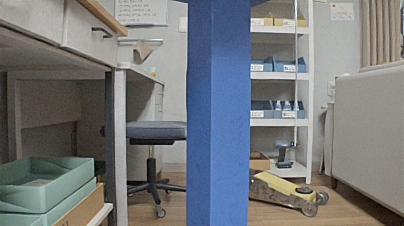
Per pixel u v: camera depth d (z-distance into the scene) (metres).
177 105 2.387
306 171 2.016
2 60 0.921
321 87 2.386
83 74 1.193
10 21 0.441
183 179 2.168
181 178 2.197
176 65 2.373
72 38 0.682
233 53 0.588
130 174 1.986
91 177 1.003
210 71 0.566
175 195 1.785
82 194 0.905
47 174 1.031
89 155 1.978
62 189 0.767
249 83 0.614
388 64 1.426
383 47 2.327
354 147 1.513
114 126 1.112
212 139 0.570
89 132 1.971
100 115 1.966
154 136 1.371
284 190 1.563
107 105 1.082
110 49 0.988
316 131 2.403
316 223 1.335
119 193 1.216
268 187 1.601
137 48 2.226
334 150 1.761
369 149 1.363
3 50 0.741
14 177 0.935
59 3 0.606
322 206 1.564
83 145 1.975
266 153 2.409
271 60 2.099
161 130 1.369
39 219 0.639
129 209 1.524
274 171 2.015
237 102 0.599
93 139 1.974
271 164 2.234
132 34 2.359
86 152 1.977
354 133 1.516
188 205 0.650
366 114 1.397
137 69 1.327
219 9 0.566
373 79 1.332
